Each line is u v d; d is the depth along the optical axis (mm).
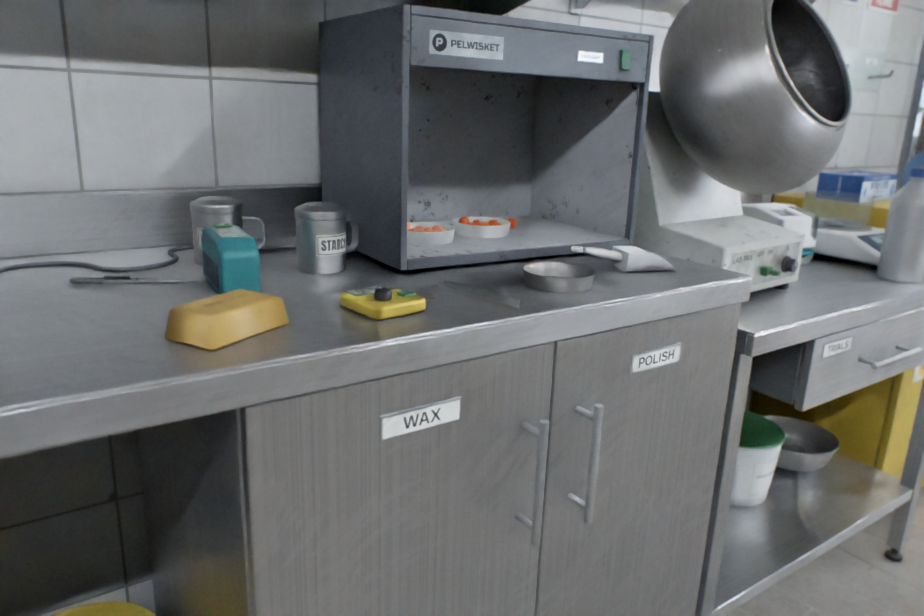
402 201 968
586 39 1068
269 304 732
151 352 662
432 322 789
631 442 1024
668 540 1148
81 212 1052
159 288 885
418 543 827
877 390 1947
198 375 618
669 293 982
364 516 771
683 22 1222
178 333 687
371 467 760
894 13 2281
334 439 724
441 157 1310
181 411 617
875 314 1379
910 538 2002
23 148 1003
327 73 1131
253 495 685
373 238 1055
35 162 1015
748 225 1425
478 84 1313
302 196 1248
